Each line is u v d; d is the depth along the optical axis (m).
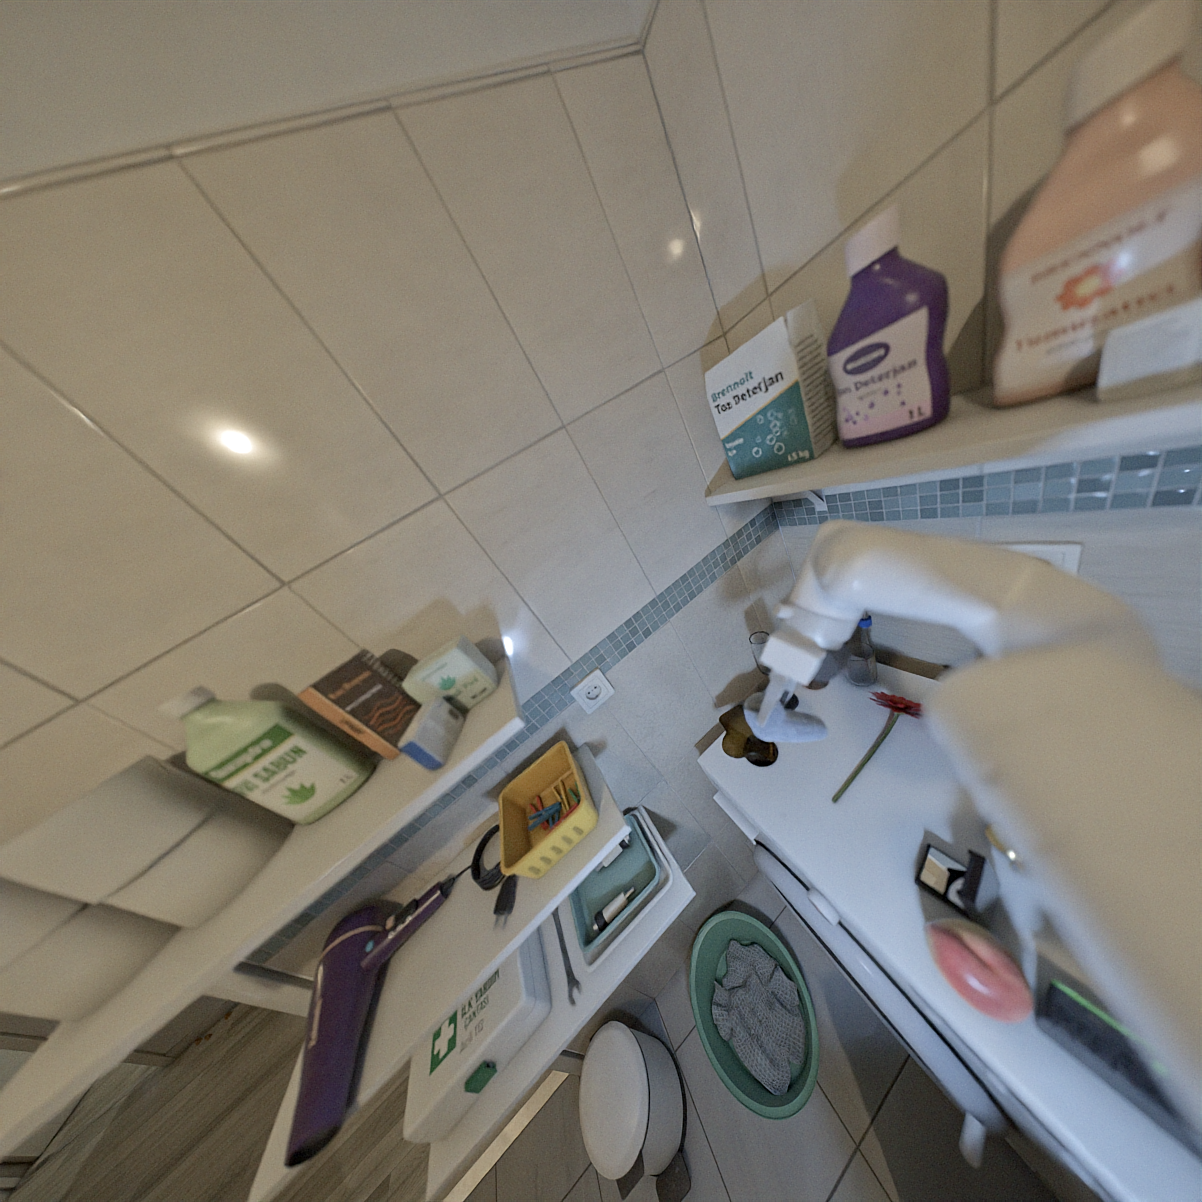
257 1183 0.357
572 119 0.437
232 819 0.372
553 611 0.578
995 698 0.134
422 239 0.396
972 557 0.220
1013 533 0.459
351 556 0.432
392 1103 1.134
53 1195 1.496
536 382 0.487
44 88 0.275
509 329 0.457
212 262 0.329
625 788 0.755
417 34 0.363
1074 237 0.239
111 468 0.329
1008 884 0.399
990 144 0.303
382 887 0.547
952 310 0.380
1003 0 0.262
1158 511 0.353
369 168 0.364
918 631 0.674
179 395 0.338
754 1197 0.692
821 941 0.765
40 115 0.277
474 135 0.397
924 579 0.225
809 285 0.469
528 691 0.590
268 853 0.383
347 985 0.434
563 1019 0.540
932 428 0.369
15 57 0.267
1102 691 0.115
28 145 0.277
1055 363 0.278
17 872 0.273
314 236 0.356
